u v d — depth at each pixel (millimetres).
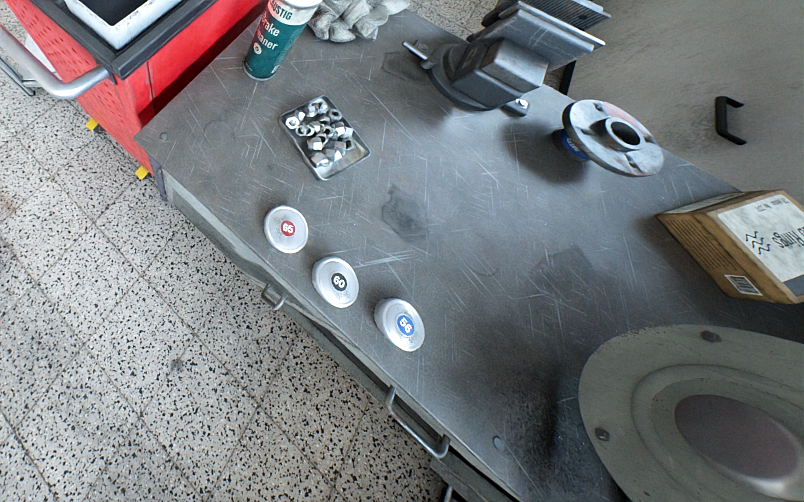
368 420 953
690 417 252
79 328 1030
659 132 1050
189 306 1074
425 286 393
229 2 521
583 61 1573
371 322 371
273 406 959
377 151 479
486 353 362
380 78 546
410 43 589
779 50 930
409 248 413
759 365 248
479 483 705
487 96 471
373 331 367
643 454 264
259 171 455
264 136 482
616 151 436
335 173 454
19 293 1069
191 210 731
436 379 348
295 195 440
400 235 421
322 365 1013
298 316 952
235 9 572
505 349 365
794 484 205
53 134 1355
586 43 414
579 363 361
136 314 1056
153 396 957
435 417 333
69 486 859
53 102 1430
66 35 457
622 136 454
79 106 1426
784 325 390
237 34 704
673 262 420
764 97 884
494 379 351
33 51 1265
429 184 457
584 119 460
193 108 500
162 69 480
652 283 406
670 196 465
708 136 929
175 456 897
